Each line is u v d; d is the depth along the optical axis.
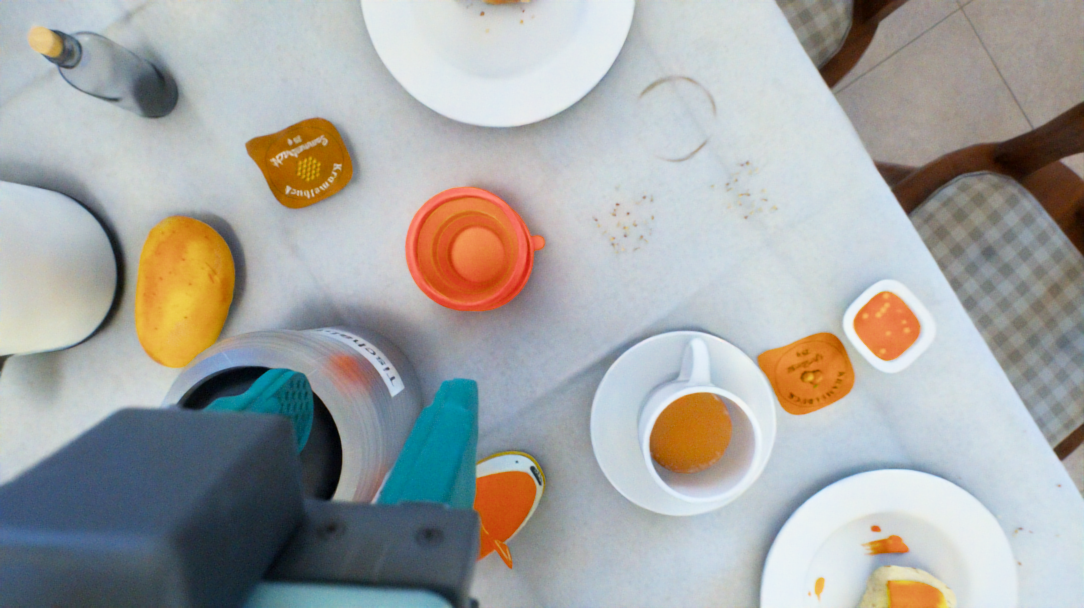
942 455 0.467
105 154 0.450
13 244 0.360
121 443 0.089
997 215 0.719
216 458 0.087
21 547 0.070
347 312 0.458
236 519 0.083
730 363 0.445
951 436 0.465
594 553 0.473
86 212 0.436
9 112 0.446
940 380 0.461
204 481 0.082
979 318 0.726
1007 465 0.467
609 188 0.450
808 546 0.454
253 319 0.458
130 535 0.071
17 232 0.365
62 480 0.080
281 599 0.089
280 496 0.096
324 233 0.454
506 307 0.458
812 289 0.456
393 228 0.453
